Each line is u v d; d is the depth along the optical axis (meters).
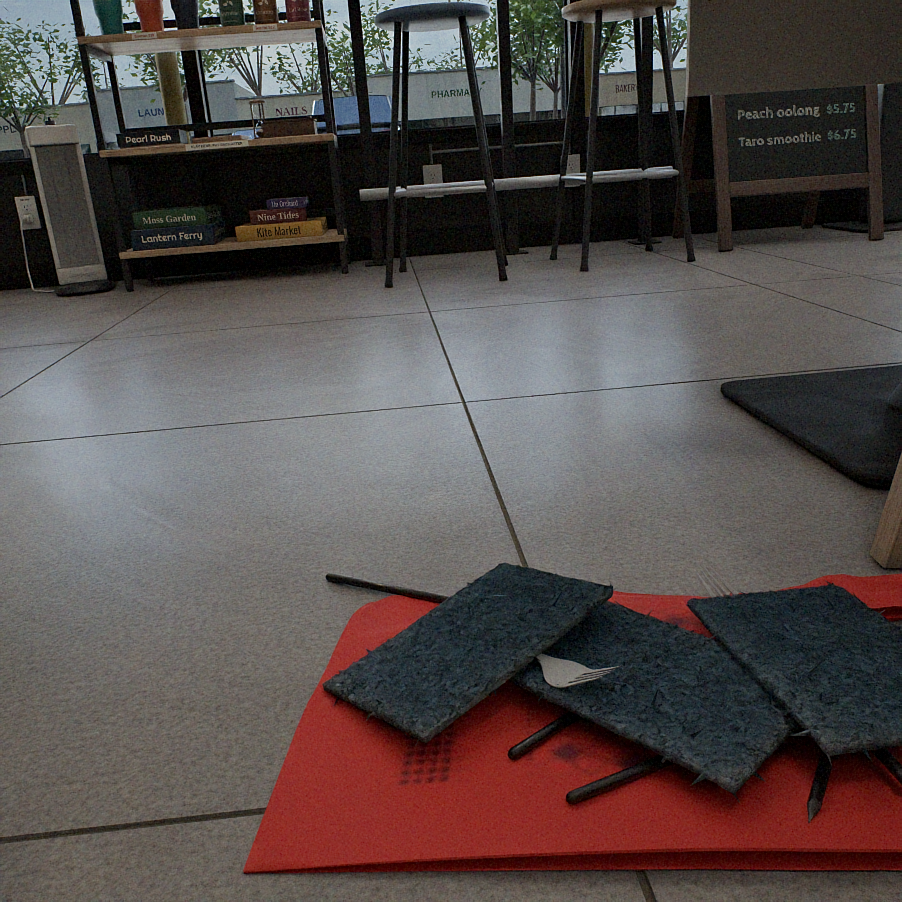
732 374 1.299
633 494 0.883
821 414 1.037
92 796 0.505
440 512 0.874
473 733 0.524
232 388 1.440
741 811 0.439
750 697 0.500
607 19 2.525
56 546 0.860
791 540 0.758
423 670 0.562
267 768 0.518
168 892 0.433
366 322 1.945
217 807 0.489
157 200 3.065
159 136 2.703
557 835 0.435
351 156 3.071
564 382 1.324
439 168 3.077
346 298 2.316
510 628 0.579
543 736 0.505
